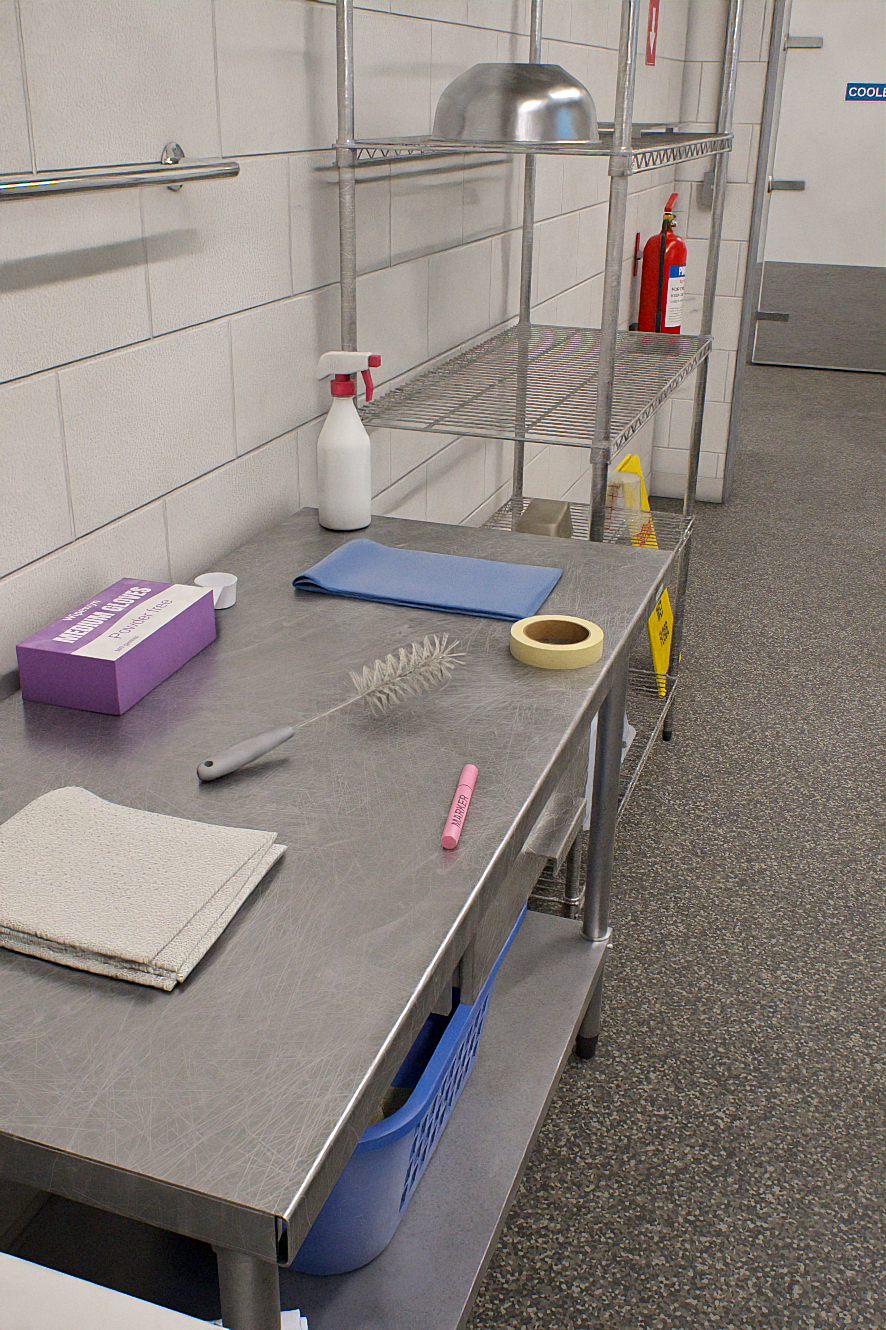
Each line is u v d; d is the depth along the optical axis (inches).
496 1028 74.48
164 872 41.46
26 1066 34.30
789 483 217.06
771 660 148.51
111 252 59.01
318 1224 56.29
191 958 38.00
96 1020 36.03
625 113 70.36
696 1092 83.83
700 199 189.73
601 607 65.71
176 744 51.29
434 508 107.99
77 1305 24.86
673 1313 68.57
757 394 282.04
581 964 80.08
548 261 130.39
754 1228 73.80
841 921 101.51
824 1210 75.07
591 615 64.68
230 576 65.66
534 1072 71.17
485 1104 68.86
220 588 63.87
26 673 54.12
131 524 64.02
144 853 42.48
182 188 63.87
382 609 65.02
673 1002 92.13
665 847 111.15
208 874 41.23
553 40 120.51
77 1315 24.66
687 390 200.99
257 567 70.48
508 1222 73.94
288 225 75.24
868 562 180.51
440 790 48.21
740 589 169.84
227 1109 32.96
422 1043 72.98
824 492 212.39
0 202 45.76
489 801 47.51
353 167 76.91
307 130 75.73
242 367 72.50
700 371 114.34
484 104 76.62
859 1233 73.58
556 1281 70.31
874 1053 87.50
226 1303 34.40
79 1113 32.75
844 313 301.57
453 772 49.50
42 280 54.60
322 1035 35.59
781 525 195.61
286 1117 32.73
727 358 197.11
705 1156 78.77
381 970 38.27
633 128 89.51
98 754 50.43
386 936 39.81
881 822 115.53
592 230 146.18
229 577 65.69
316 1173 31.21
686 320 197.00
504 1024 74.81
